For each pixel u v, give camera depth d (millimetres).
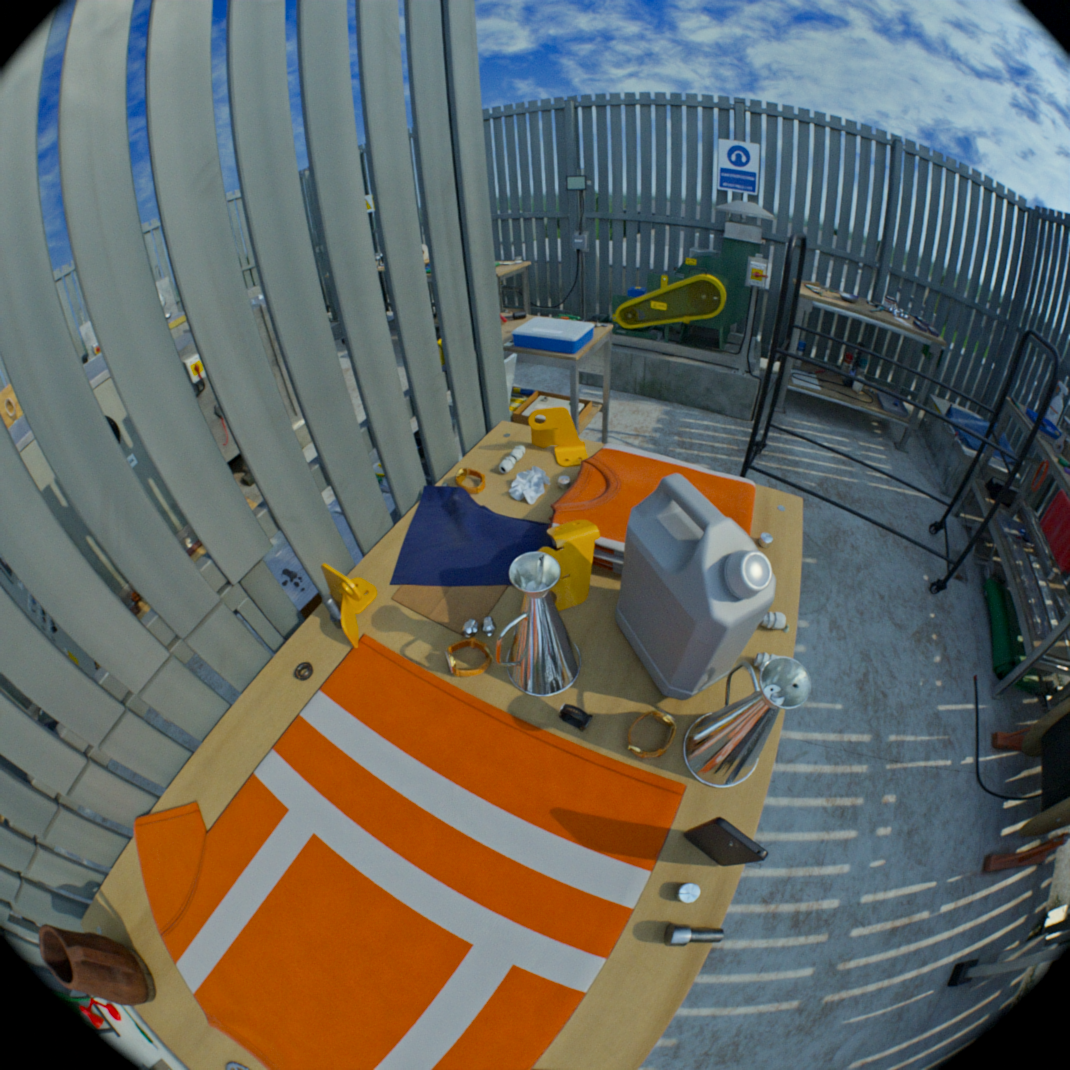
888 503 1904
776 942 615
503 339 1572
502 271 2841
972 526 1585
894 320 1894
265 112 313
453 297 807
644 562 469
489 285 902
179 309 3450
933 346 1783
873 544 1699
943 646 1217
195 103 223
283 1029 143
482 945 296
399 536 801
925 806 776
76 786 237
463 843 397
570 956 284
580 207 2813
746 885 786
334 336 4469
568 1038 195
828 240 2266
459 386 921
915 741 971
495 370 1034
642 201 2774
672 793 430
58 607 259
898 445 2315
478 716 528
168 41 126
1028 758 671
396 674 577
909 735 996
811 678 1266
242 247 3887
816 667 1294
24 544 212
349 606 622
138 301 293
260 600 623
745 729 373
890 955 411
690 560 409
